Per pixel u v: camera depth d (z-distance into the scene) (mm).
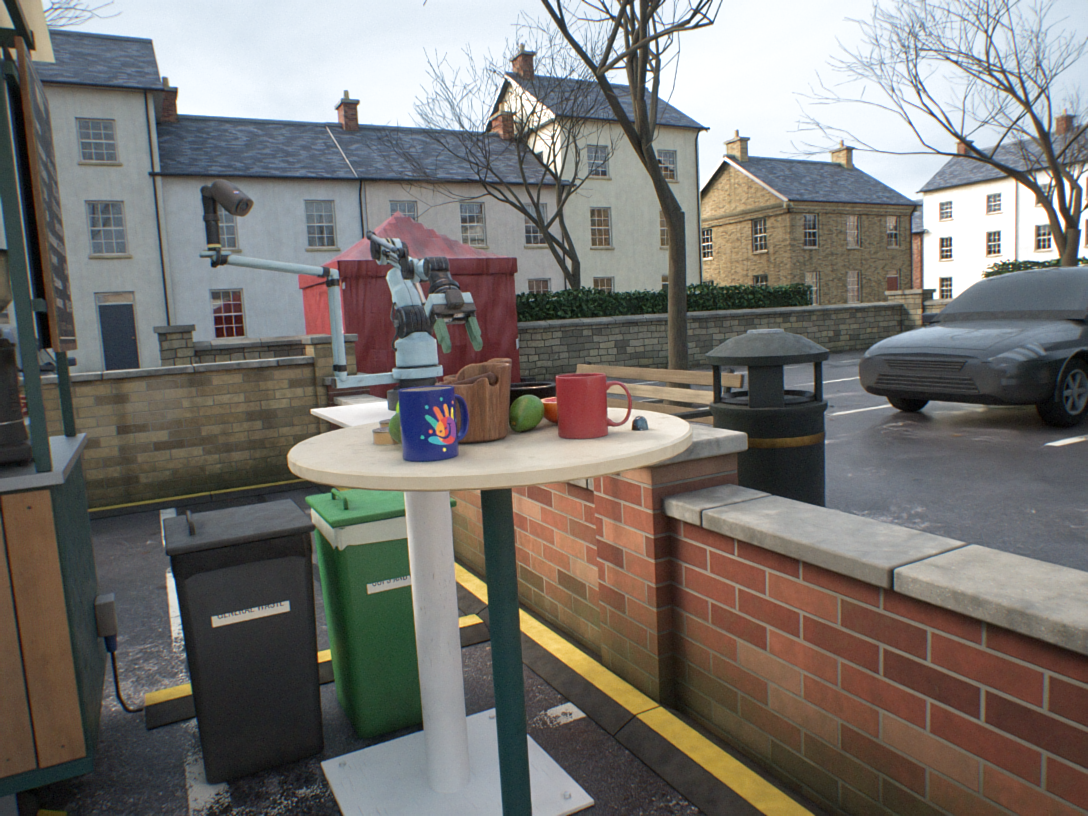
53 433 5223
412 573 1891
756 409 3264
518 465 1004
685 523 2174
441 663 1895
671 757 2010
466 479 978
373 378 1823
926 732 1530
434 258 1664
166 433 5564
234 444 5795
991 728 1404
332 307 1796
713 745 2027
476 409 1183
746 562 1961
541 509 2984
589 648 2755
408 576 2238
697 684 2200
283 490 5759
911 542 1688
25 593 1761
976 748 1435
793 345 3262
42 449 1768
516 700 1345
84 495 2426
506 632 1327
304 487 5831
